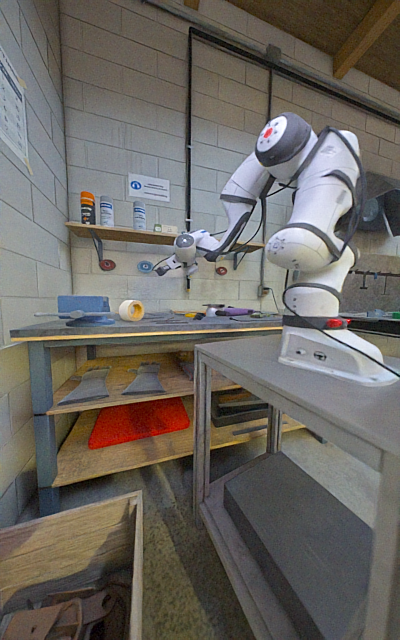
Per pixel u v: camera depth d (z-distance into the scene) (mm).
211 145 1224
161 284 1209
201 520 578
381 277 1793
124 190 1101
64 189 987
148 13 1053
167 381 788
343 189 349
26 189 670
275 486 541
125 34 1030
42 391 562
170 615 425
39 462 577
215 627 410
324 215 349
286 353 415
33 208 711
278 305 1491
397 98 1664
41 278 758
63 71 966
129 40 1041
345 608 327
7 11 588
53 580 439
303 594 342
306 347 380
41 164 768
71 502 660
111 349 1155
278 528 441
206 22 1119
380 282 1795
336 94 1427
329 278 396
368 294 1762
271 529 439
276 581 383
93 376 773
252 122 1290
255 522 452
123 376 836
